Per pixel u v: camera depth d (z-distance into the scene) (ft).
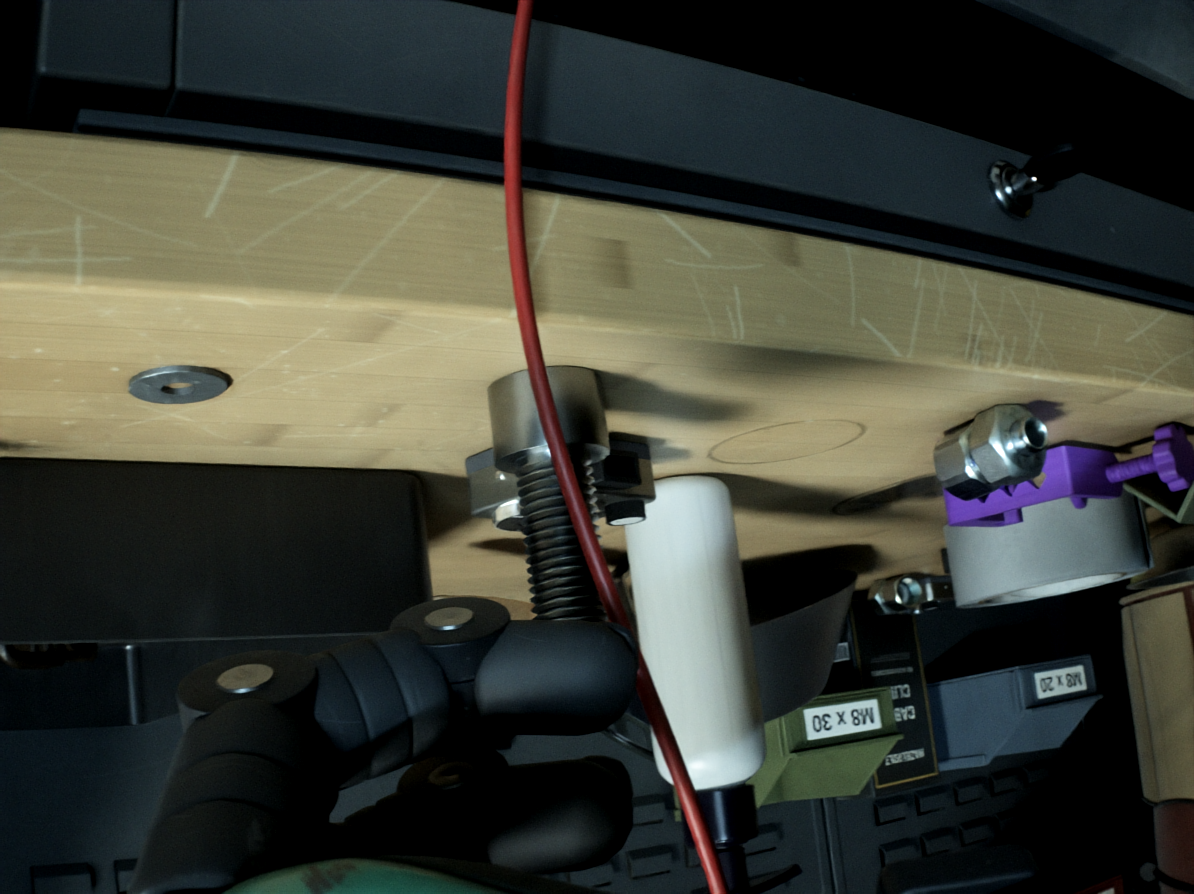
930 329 1.133
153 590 1.074
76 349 0.810
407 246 0.848
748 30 1.179
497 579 2.085
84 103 0.819
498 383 1.007
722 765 1.369
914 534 2.219
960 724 3.169
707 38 1.142
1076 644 3.904
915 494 1.793
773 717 2.131
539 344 0.808
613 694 0.619
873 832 3.220
